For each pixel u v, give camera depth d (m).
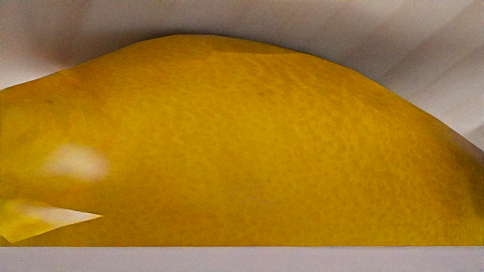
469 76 0.154
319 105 0.124
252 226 0.117
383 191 0.124
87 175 0.117
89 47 0.147
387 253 0.091
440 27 0.136
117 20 0.137
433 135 0.132
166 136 0.118
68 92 0.119
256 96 0.122
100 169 0.118
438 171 0.130
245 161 0.118
